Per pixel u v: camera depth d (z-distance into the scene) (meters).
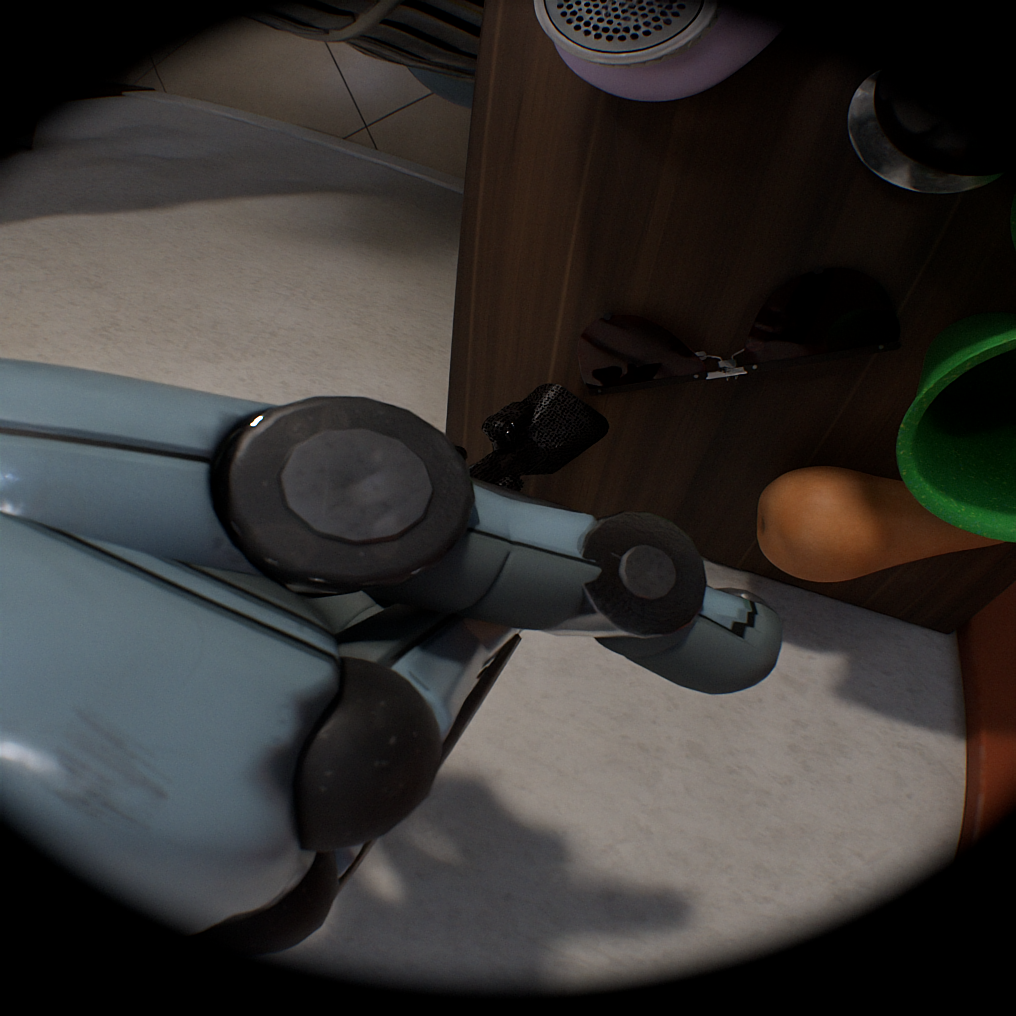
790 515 0.241
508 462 0.276
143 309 0.459
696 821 0.206
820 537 0.231
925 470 0.168
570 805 0.209
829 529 0.230
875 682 0.273
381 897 0.172
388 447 0.052
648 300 0.262
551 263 0.271
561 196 0.248
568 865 0.188
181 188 0.732
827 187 0.200
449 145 1.196
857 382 0.243
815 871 0.187
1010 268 0.187
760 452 0.287
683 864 0.190
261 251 0.621
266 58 1.209
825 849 0.195
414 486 0.052
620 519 0.065
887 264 0.208
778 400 0.265
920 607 0.300
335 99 1.224
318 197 0.853
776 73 0.180
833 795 0.217
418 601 0.058
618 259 0.256
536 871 0.185
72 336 0.403
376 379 0.474
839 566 0.236
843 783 0.222
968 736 0.240
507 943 0.161
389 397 0.458
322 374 0.457
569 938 0.164
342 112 1.240
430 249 0.785
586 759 0.228
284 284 0.568
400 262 0.710
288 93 1.257
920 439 0.174
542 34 0.203
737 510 0.315
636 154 0.223
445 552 0.052
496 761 0.224
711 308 0.252
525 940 0.162
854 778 0.224
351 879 0.176
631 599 0.062
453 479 0.054
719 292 0.246
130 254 0.533
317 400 0.051
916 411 0.150
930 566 0.282
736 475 0.301
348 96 1.207
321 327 0.518
